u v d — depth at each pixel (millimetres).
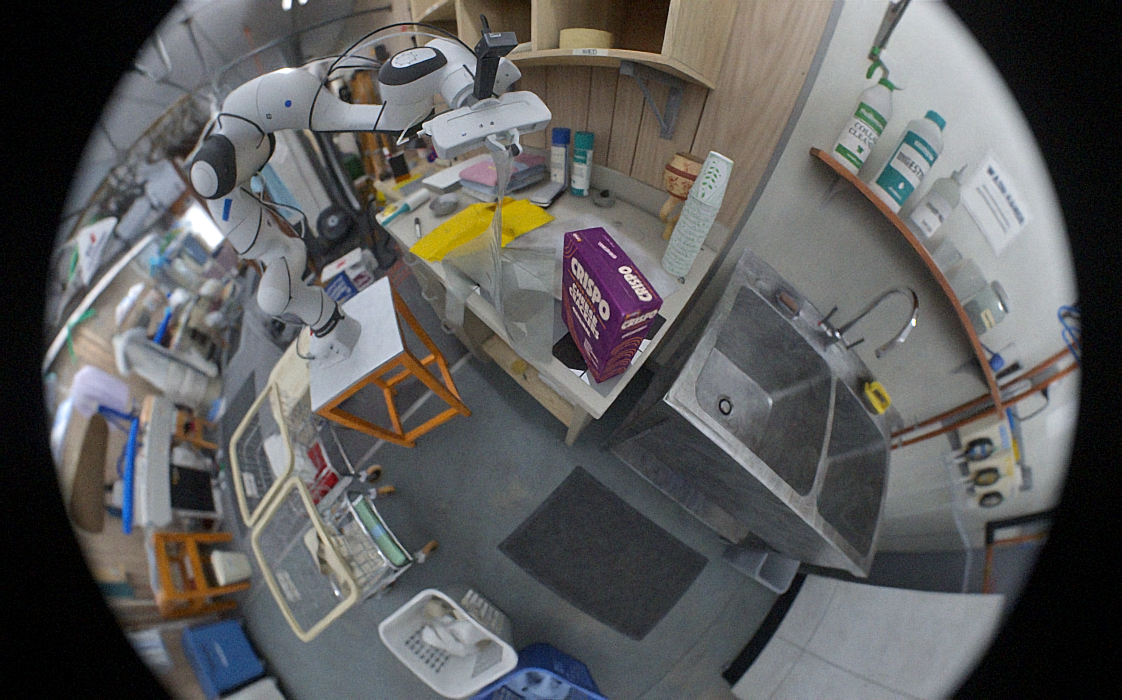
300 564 645
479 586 847
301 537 750
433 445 1194
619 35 290
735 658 496
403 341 680
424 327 1540
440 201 742
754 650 460
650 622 740
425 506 1031
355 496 987
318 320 476
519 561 933
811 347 510
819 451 368
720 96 316
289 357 965
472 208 730
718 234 621
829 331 458
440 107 896
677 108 409
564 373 467
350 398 1271
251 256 233
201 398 782
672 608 776
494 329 535
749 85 244
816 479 328
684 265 569
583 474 1163
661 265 618
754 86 238
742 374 786
